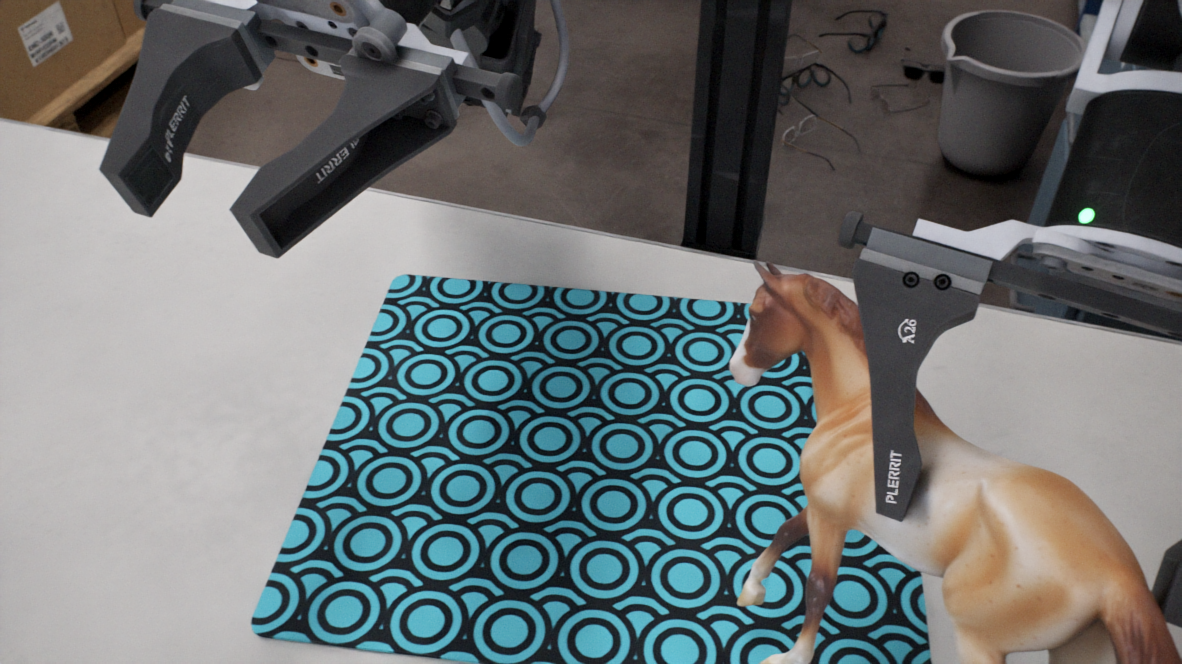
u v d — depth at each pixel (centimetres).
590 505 52.8
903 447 34.2
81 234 69.3
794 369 59.8
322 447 55.9
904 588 49.3
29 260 67.4
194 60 40.9
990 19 227.8
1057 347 61.4
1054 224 33.7
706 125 81.8
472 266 66.9
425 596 49.0
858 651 46.9
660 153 240.3
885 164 237.0
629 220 221.9
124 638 47.7
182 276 66.2
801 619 48.1
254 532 51.9
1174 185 31.2
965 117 221.5
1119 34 33.8
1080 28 262.0
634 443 55.8
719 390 58.6
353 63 39.1
